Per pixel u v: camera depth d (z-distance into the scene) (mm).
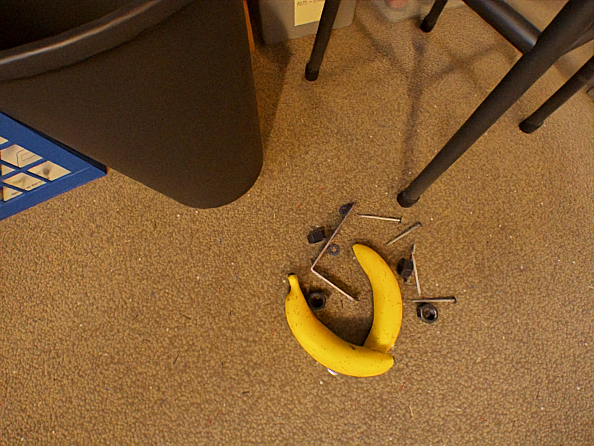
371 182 365
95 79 108
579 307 312
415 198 329
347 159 376
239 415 274
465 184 366
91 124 134
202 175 238
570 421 271
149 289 315
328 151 380
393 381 286
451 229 344
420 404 278
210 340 297
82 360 288
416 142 387
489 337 301
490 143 389
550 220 349
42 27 190
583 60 455
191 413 273
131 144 160
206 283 318
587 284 321
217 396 279
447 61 443
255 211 349
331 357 256
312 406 277
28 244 331
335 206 353
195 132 179
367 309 310
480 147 386
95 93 115
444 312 310
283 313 308
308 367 290
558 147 389
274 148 381
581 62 453
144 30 100
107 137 148
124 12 92
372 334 282
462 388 283
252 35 414
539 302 314
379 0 495
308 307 293
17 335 295
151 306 308
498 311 310
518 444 265
